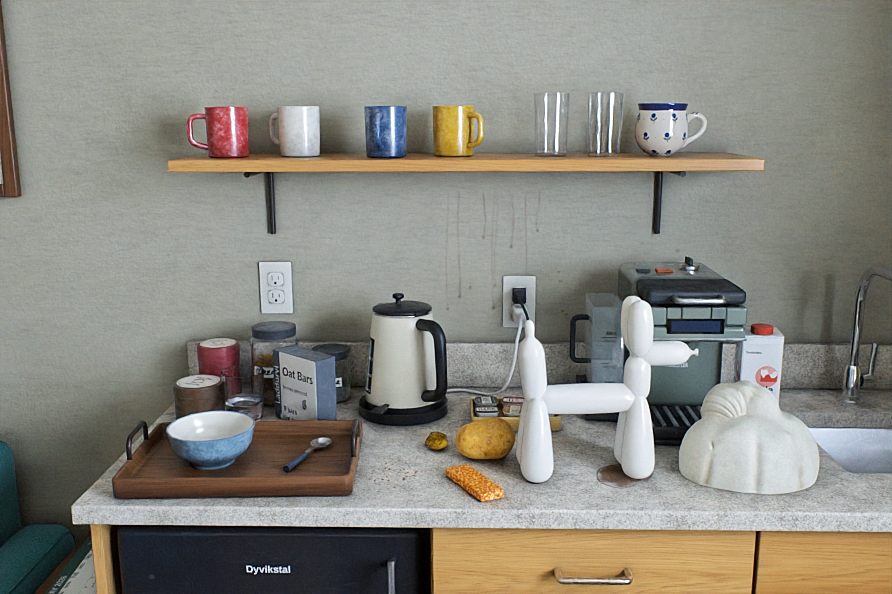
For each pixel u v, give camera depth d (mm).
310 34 1798
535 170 1608
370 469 1495
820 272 1871
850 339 1809
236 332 1937
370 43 1798
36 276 1923
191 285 1917
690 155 1712
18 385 1978
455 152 1686
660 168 1601
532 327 1418
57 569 1853
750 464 1386
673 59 1787
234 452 1459
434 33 1790
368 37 1796
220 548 1425
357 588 1433
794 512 1332
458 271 1893
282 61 1811
